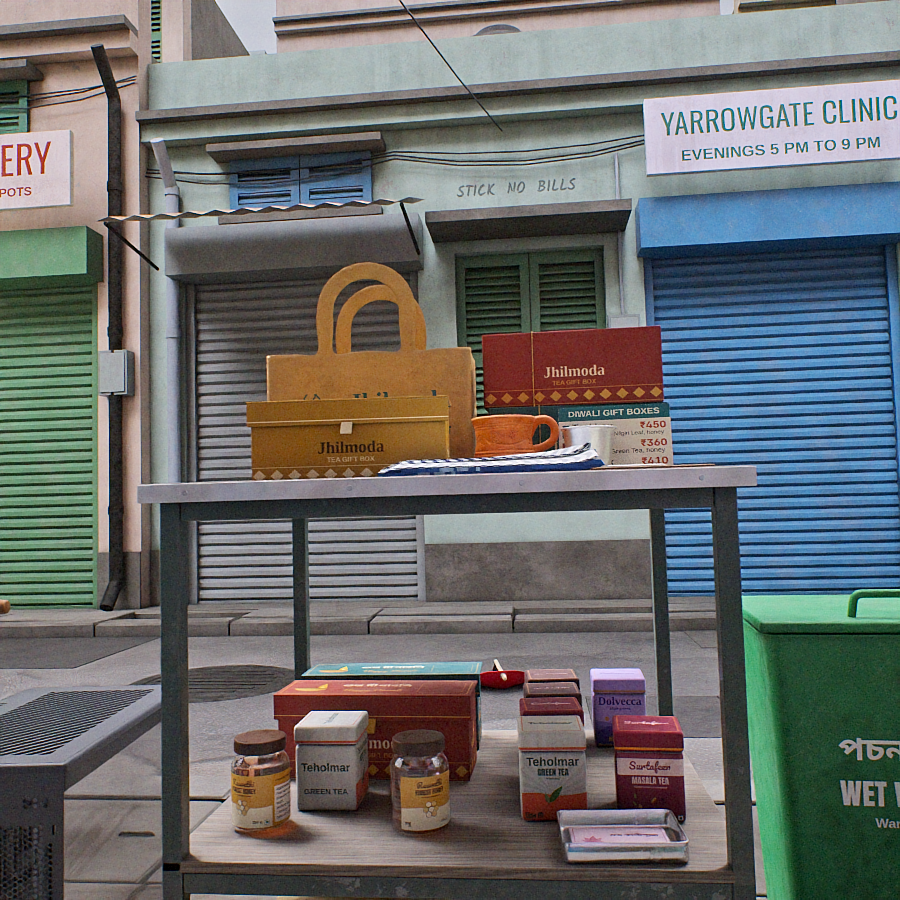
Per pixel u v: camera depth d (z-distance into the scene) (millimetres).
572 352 1242
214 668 3737
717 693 3024
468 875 832
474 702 1164
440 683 1163
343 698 1108
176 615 878
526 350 1252
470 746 1102
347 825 948
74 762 1024
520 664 3665
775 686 1161
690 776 1082
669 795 928
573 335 1243
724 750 822
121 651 4300
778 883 1251
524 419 1117
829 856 1143
